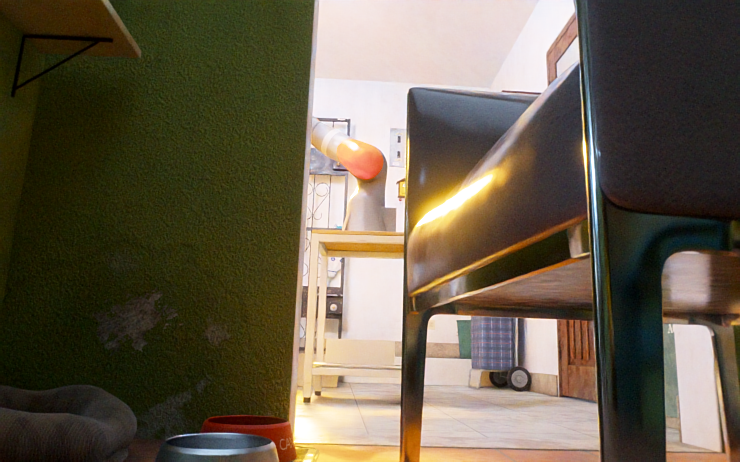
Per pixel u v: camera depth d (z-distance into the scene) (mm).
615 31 381
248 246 1248
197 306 1215
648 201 358
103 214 1248
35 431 686
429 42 4012
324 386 3118
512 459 1064
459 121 1017
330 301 4097
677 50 380
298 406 1953
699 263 535
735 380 1048
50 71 1314
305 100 1329
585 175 387
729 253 372
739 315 1029
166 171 1276
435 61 4269
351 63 4346
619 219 362
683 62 378
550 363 3053
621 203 359
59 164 1267
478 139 994
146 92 1314
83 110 1298
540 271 483
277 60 1348
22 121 1234
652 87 373
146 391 1172
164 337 1197
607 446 333
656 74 375
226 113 1313
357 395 2564
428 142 1024
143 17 1356
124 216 1249
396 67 4381
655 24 383
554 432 1480
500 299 927
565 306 1013
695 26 385
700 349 1291
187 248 1241
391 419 1661
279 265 1242
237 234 1253
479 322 3482
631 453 331
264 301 1224
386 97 4592
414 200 1017
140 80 1320
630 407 337
